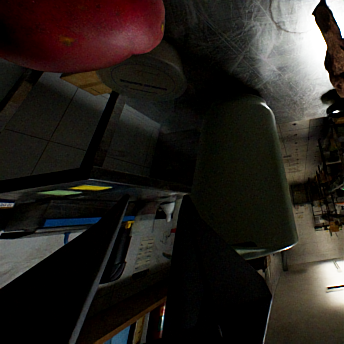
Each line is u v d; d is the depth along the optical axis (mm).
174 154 1556
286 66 226
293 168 5539
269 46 196
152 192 834
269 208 179
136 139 1436
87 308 75
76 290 53
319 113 354
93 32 91
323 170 4722
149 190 785
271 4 157
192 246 80
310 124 2778
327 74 251
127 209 951
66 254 62
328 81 266
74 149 1015
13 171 781
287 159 4473
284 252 7452
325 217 7846
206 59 200
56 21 82
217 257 75
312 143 3620
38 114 891
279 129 2786
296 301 4667
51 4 80
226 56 200
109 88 981
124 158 1307
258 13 162
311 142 3556
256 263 3103
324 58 223
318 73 247
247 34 179
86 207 771
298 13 167
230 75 227
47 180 539
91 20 88
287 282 5998
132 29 100
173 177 1458
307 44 201
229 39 182
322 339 3202
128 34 100
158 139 1643
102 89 981
